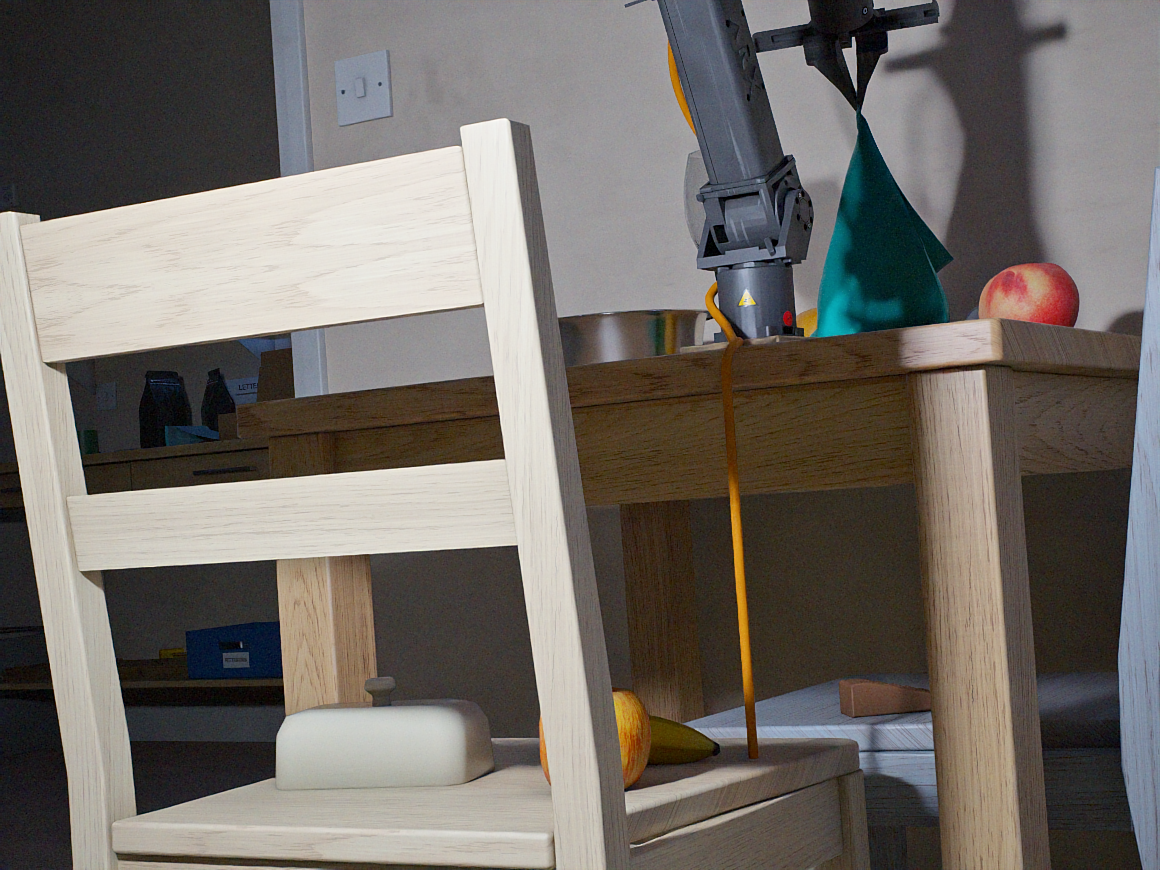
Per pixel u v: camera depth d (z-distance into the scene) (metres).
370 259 1.153
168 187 6.099
